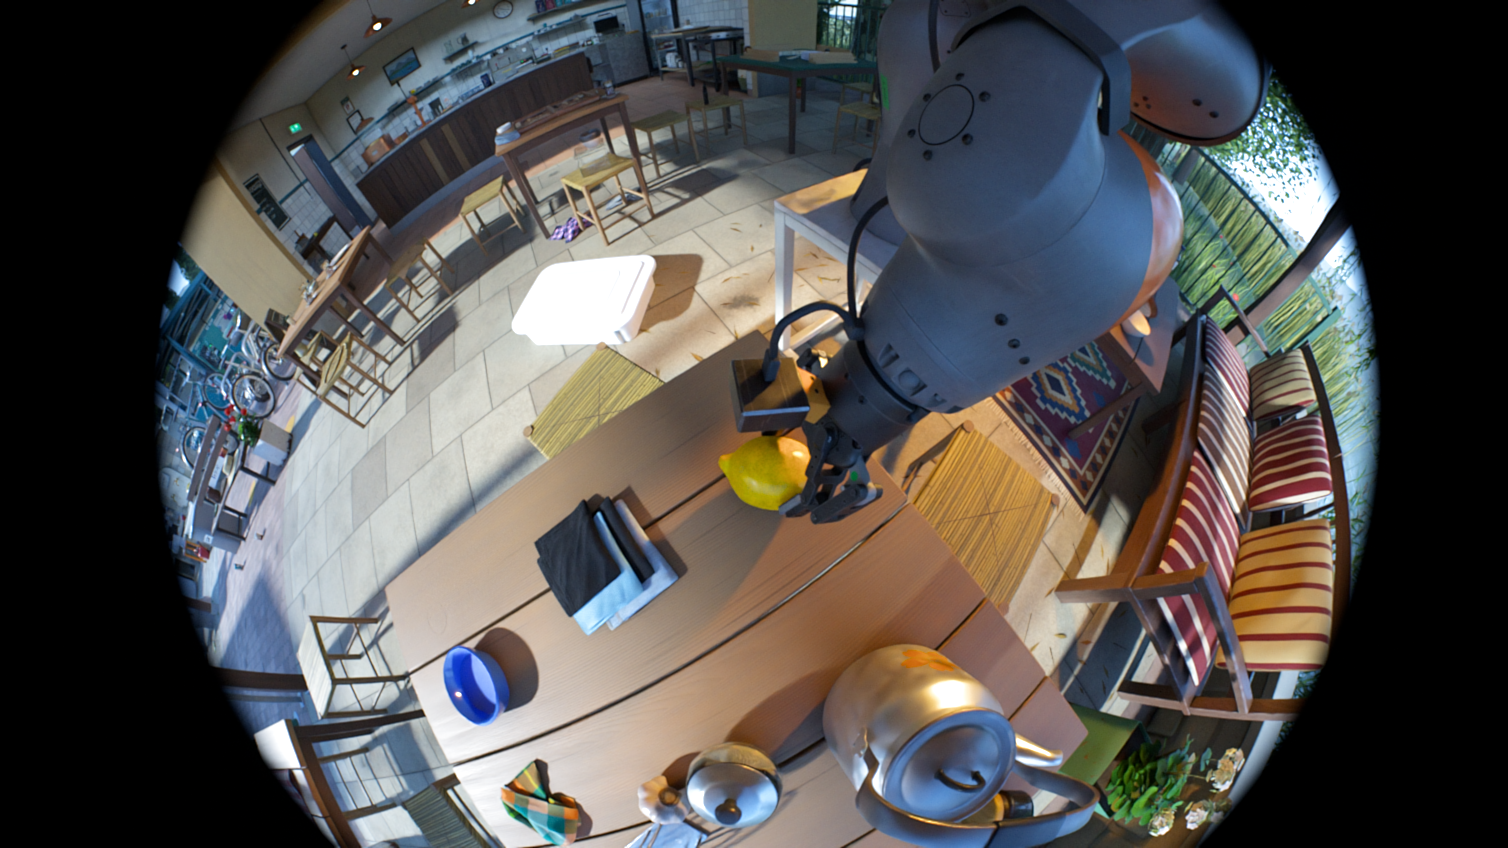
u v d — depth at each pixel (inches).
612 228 64.83
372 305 66.04
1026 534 22.93
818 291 53.52
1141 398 43.55
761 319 51.09
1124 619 27.82
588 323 45.55
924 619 11.90
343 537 33.95
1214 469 22.31
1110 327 4.33
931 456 34.39
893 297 6.57
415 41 52.36
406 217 88.45
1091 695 23.88
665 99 117.97
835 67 59.22
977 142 3.19
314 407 49.04
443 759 19.81
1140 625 26.66
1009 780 7.58
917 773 5.06
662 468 15.16
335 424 45.87
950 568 12.76
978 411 43.51
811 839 7.34
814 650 11.63
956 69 3.13
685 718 10.33
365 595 29.88
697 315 51.87
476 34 75.93
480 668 10.22
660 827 7.08
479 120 82.68
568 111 48.10
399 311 61.38
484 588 12.35
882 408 8.02
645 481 14.90
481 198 55.57
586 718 10.06
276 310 36.97
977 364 5.89
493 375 48.73
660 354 48.81
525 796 7.21
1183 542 18.64
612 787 8.44
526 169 91.71
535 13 85.82
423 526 36.78
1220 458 21.93
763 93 108.50
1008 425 42.40
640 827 7.47
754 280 54.95
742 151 80.06
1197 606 14.72
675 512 14.28
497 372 48.96
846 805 8.18
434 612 11.40
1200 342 33.90
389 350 54.77
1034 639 29.44
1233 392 26.79
